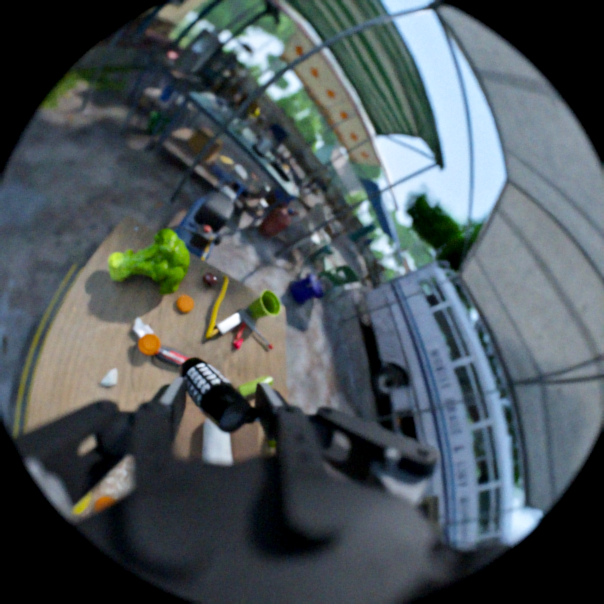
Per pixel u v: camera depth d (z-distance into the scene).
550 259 0.769
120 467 0.137
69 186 0.476
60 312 0.150
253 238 2.146
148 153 1.084
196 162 1.006
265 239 2.385
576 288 0.508
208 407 0.076
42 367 0.097
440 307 3.537
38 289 0.326
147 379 0.258
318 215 2.535
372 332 6.179
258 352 0.542
